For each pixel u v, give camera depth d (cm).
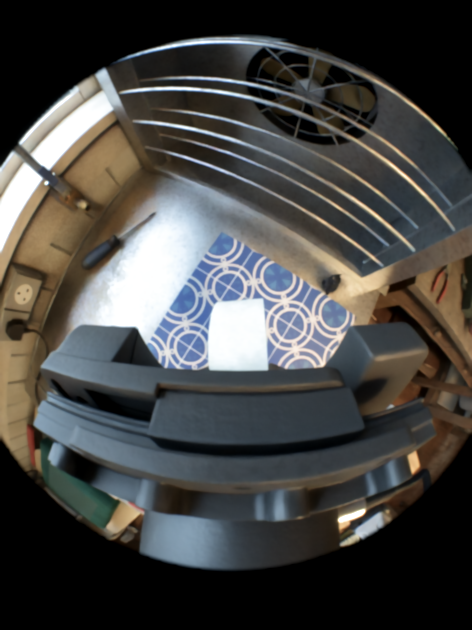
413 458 26.6
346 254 37.3
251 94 25.8
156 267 37.4
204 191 39.0
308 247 37.3
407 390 111.3
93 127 21.1
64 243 35.7
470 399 68.6
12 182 20.5
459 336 33.2
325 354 34.5
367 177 30.7
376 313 92.6
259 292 36.2
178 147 41.8
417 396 109.9
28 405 37.2
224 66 19.1
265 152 21.6
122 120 23.3
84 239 37.0
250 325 11.9
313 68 13.5
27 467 30.3
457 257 13.3
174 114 33.2
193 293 36.3
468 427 38.8
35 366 34.8
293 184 39.6
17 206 18.6
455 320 33.9
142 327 35.9
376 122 17.8
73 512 28.9
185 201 39.2
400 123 14.4
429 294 35.0
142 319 36.1
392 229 19.9
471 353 32.1
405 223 30.0
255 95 26.6
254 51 13.6
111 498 29.2
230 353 11.4
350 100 18.0
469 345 32.5
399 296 48.4
